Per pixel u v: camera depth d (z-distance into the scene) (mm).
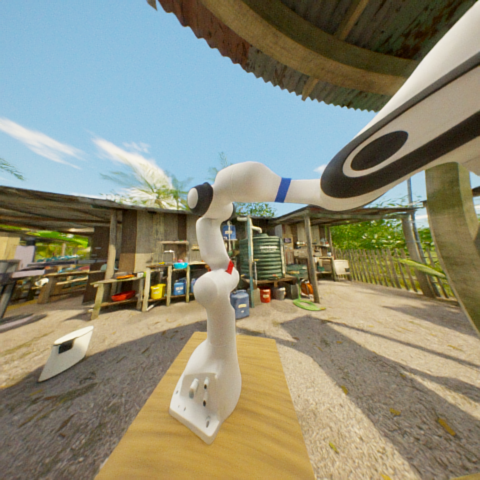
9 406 1186
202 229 426
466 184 1003
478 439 938
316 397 914
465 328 1973
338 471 717
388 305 2370
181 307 2238
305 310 1973
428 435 889
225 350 367
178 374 441
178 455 310
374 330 1629
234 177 304
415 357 1351
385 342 1464
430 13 920
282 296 2372
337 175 182
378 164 159
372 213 2919
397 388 1061
